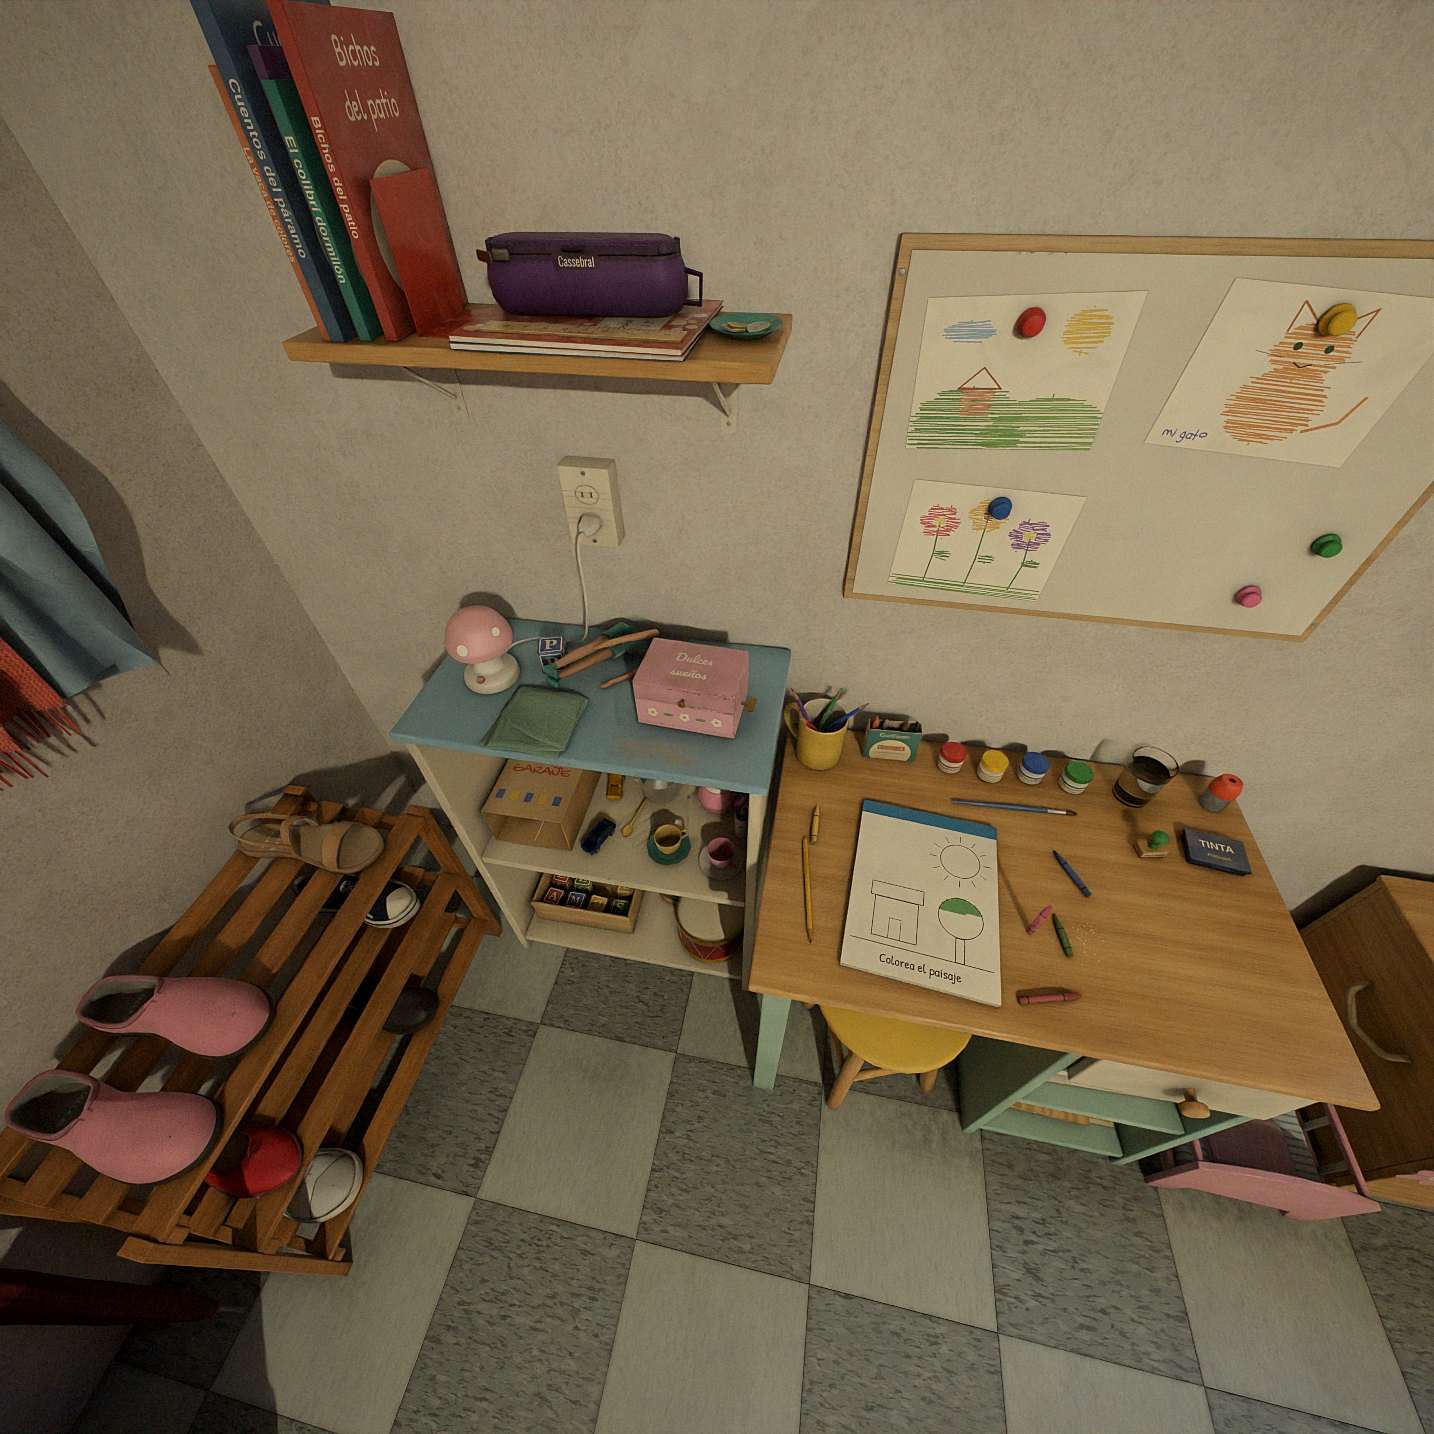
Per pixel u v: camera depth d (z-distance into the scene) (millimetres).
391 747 1438
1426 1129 942
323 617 1159
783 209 602
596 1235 1069
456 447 853
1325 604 764
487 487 890
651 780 1245
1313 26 465
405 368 696
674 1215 1086
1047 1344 969
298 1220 1001
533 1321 997
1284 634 804
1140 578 786
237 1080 801
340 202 533
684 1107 1199
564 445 821
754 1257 1046
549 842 1150
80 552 748
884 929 830
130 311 803
